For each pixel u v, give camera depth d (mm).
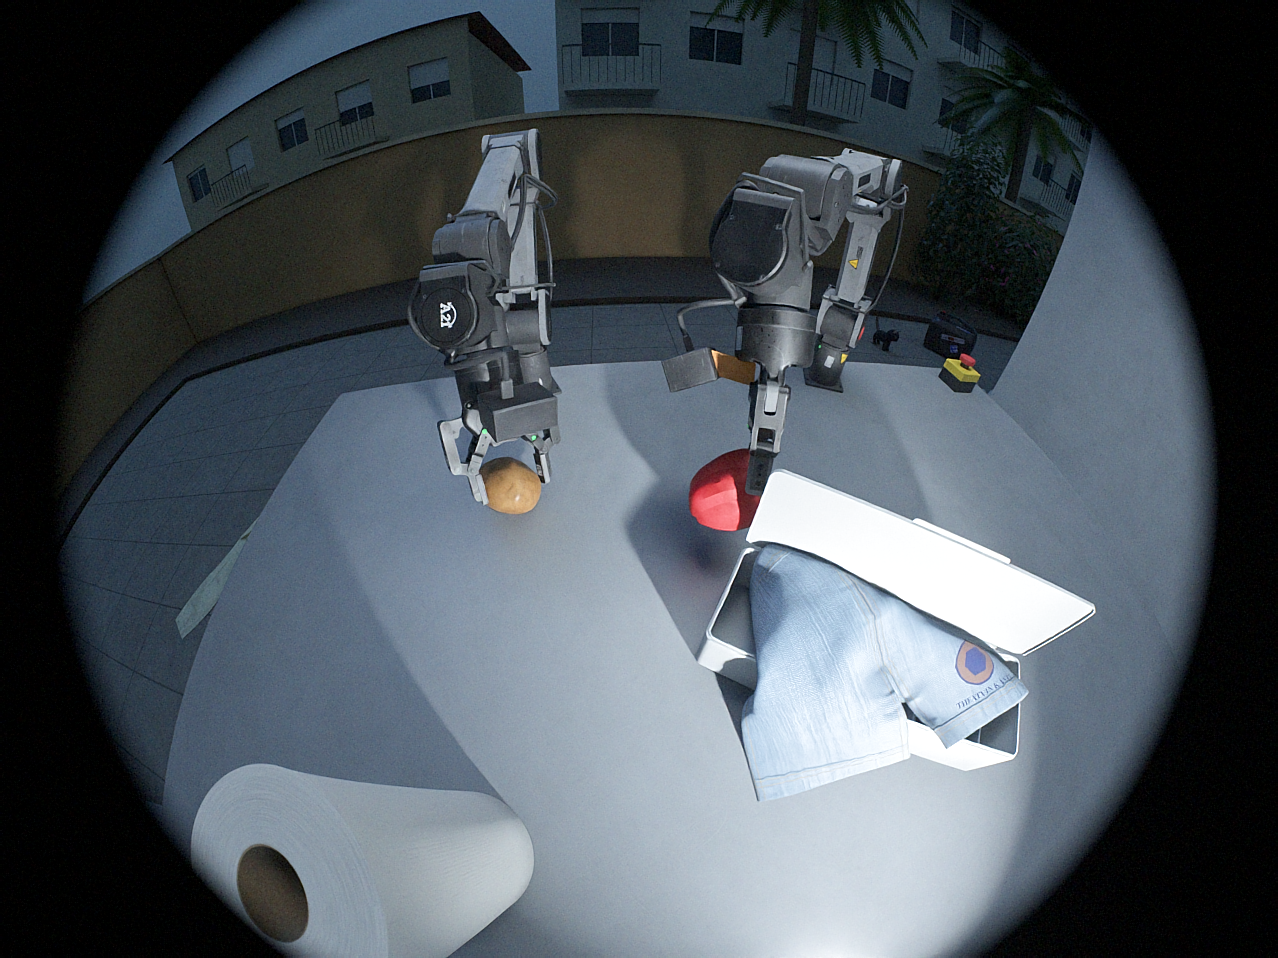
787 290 288
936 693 250
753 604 337
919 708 246
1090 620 323
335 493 498
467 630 367
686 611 388
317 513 470
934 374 776
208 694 266
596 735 302
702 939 178
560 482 516
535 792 265
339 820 85
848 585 296
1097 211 733
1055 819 172
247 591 371
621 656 354
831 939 163
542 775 276
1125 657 267
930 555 254
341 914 60
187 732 225
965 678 245
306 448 574
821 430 601
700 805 259
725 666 319
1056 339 1207
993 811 207
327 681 312
